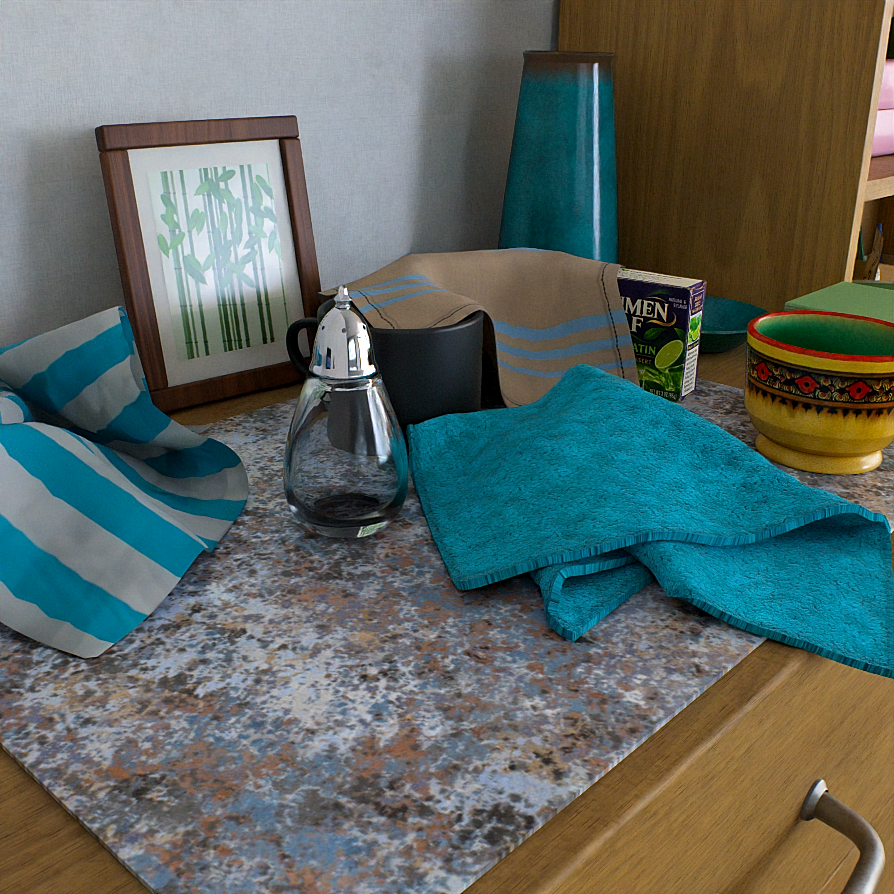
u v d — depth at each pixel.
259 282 0.646
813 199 0.778
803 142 0.771
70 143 0.608
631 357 0.645
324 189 0.760
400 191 0.817
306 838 0.292
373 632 0.393
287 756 0.325
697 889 0.394
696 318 0.628
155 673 0.365
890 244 1.507
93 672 0.365
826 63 0.744
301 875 0.279
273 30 0.690
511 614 0.407
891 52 1.281
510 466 0.485
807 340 0.590
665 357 0.635
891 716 0.550
